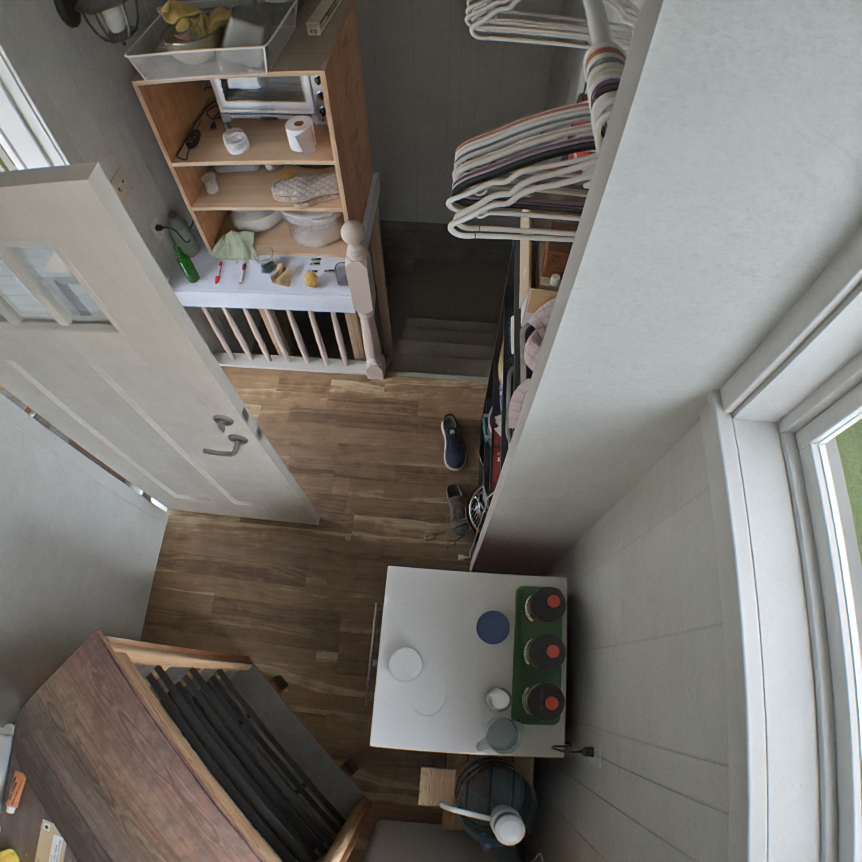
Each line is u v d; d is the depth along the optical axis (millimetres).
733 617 742
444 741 1479
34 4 1279
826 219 512
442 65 2988
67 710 1101
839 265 551
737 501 771
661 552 1076
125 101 1879
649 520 1171
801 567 726
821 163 451
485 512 2135
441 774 1690
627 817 1034
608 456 1139
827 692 635
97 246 899
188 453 1889
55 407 1584
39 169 774
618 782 1126
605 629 1391
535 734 1489
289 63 1680
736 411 822
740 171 479
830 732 611
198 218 2327
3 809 1350
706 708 796
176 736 1134
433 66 2998
